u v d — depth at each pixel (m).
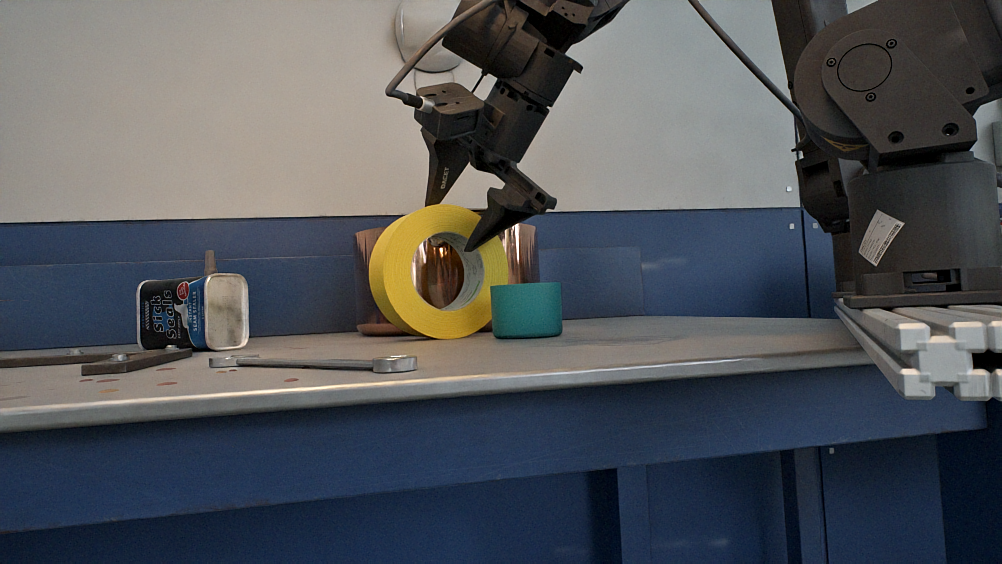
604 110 1.125
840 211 0.625
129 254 0.957
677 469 1.114
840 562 1.168
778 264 1.177
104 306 0.918
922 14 0.286
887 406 0.375
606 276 1.074
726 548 1.125
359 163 1.034
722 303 1.150
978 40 0.280
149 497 0.293
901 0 0.290
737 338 0.430
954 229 0.281
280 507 0.980
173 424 0.297
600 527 1.081
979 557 0.398
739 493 1.136
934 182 0.284
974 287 0.279
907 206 0.289
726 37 0.554
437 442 0.321
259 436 0.304
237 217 0.991
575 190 1.105
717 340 0.421
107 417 0.256
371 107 1.043
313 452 0.309
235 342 0.619
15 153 0.934
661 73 1.151
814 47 0.307
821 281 1.193
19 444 0.284
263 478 0.303
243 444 0.303
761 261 1.170
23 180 0.934
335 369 0.346
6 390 0.320
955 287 0.325
